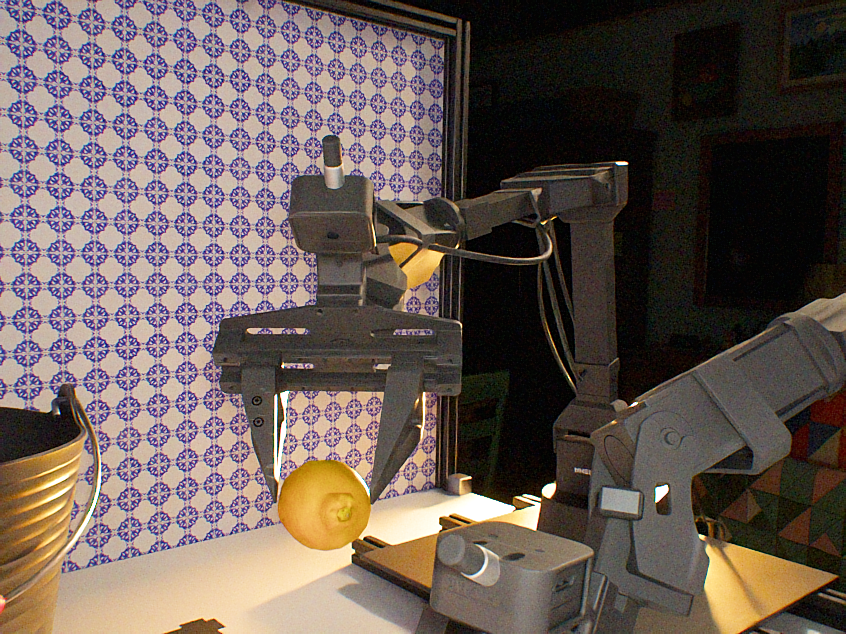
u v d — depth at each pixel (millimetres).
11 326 913
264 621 854
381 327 506
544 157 4458
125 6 968
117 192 979
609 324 876
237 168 1078
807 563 2030
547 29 7383
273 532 1124
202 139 1044
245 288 1099
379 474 439
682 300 4488
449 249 605
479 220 676
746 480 2179
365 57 1198
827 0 3832
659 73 4536
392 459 449
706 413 376
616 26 4730
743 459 395
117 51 966
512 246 4646
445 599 288
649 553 348
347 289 503
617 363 893
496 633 275
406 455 470
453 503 1270
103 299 977
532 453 4624
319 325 506
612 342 884
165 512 1049
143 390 1018
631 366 4205
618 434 378
